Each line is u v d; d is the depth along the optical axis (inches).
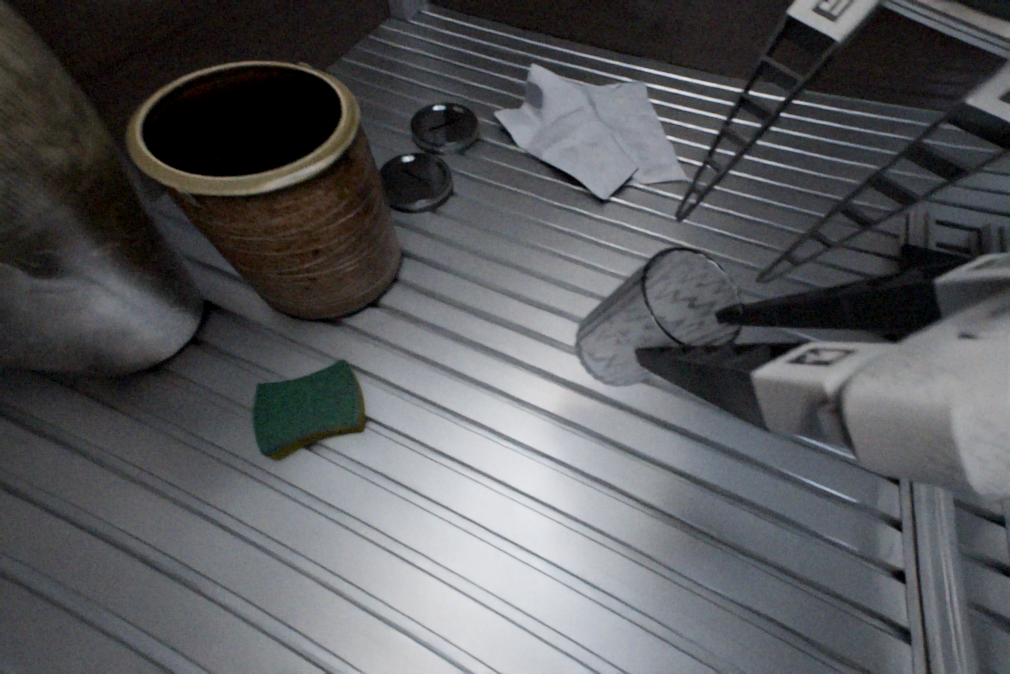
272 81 14.97
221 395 15.92
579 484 14.38
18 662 12.16
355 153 13.36
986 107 7.57
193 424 15.30
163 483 14.75
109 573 13.07
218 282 18.50
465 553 13.28
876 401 3.95
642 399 15.99
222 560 13.18
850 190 21.88
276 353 16.78
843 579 13.20
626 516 13.90
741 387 5.69
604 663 12.39
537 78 23.93
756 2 24.16
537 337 17.72
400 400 15.83
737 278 19.01
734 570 13.21
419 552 13.30
